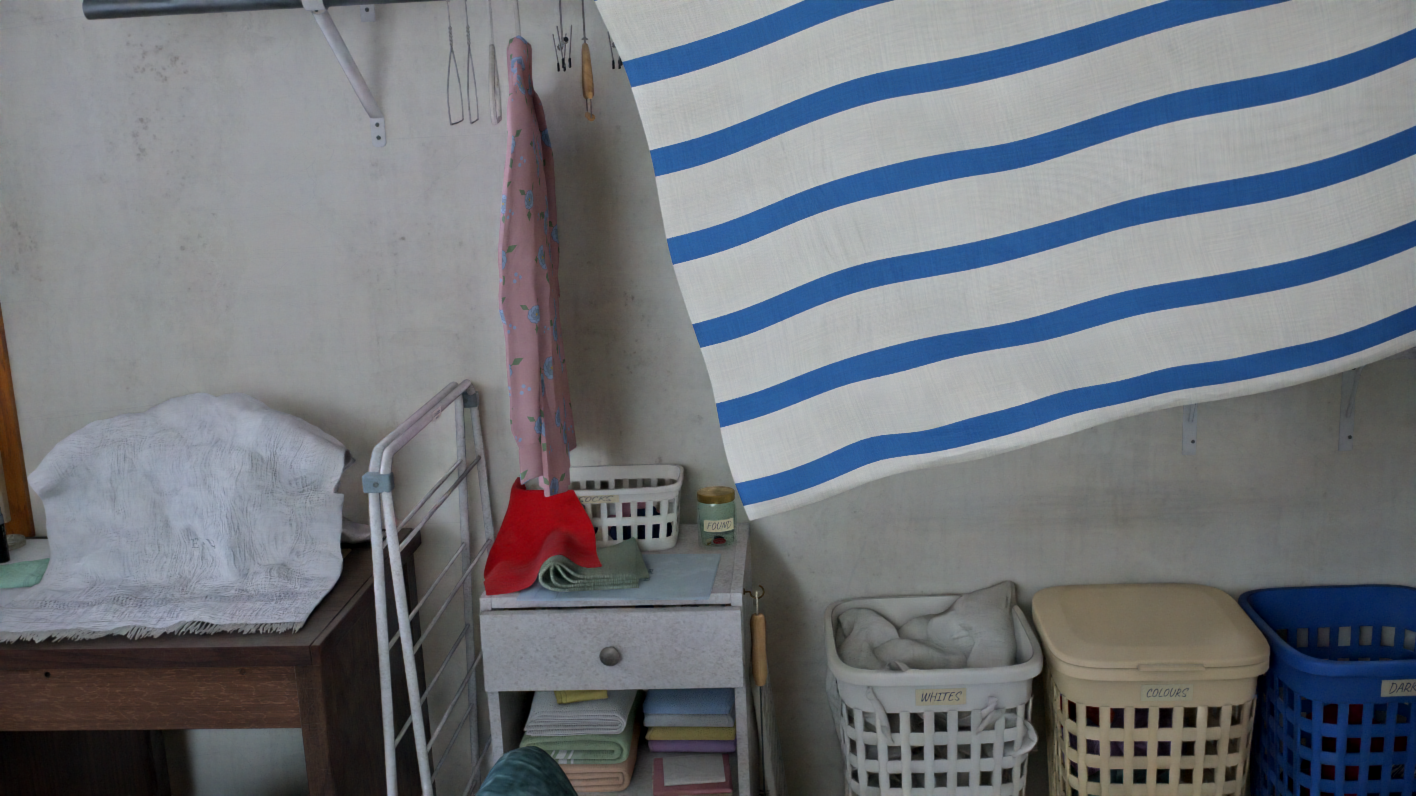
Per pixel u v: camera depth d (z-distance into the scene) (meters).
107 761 2.368
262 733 2.678
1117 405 0.796
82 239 2.489
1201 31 0.738
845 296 0.798
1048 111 0.754
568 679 2.183
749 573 2.444
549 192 2.361
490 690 2.195
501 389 2.504
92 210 2.476
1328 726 2.178
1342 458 2.445
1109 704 2.189
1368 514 2.463
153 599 2.128
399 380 2.511
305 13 2.381
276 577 2.166
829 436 0.816
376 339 2.497
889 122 0.775
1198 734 2.188
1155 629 2.254
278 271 2.481
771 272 0.798
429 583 2.592
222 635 1.989
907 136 0.776
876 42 0.758
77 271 2.502
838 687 2.290
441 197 2.436
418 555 2.581
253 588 2.153
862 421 0.817
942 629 2.417
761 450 0.817
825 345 0.803
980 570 2.526
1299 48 0.737
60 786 2.216
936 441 0.806
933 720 2.208
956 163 0.776
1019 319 0.787
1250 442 2.448
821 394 0.811
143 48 2.410
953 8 0.744
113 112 2.437
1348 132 0.740
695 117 0.781
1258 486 2.464
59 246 2.494
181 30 2.399
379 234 2.456
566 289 2.459
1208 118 0.749
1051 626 2.300
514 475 2.537
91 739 2.318
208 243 2.477
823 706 2.600
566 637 2.168
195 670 1.993
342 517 2.388
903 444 0.812
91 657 1.961
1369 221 0.752
